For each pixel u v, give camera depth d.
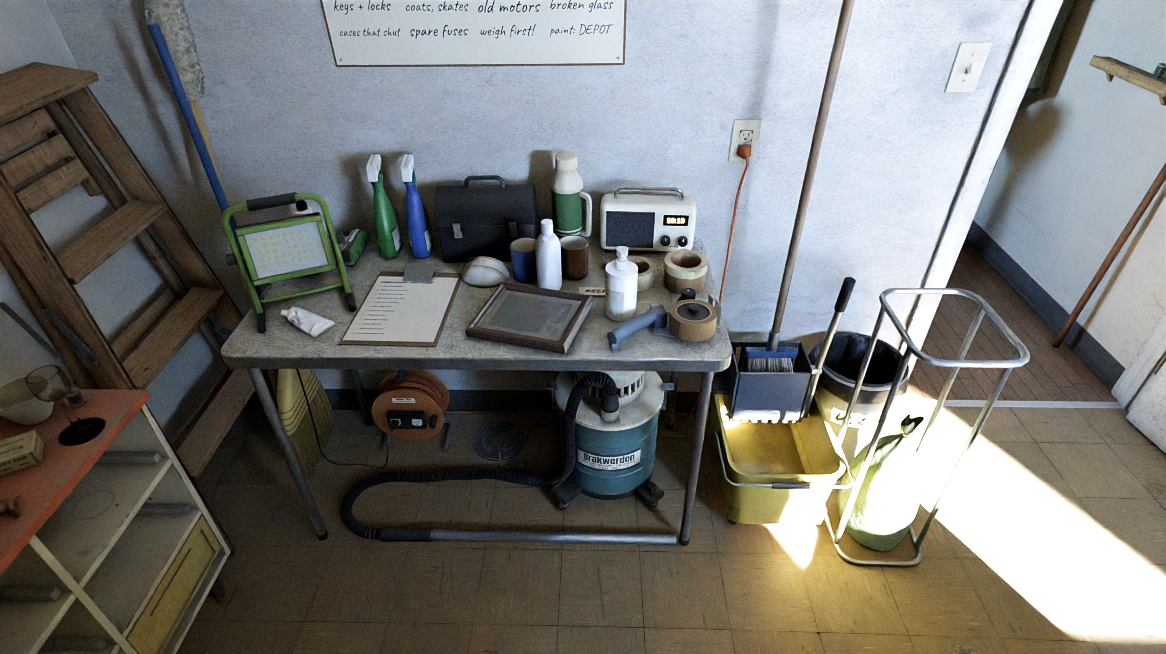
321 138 1.758
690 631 1.684
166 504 1.583
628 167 1.779
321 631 1.703
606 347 1.458
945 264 1.917
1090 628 1.682
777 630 1.683
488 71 1.636
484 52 1.603
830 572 1.814
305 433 2.090
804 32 1.560
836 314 1.696
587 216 1.721
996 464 2.119
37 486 1.179
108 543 1.304
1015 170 2.949
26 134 1.471
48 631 1.169
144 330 1.812
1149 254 2.247
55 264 1.413
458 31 1.576
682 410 2.329
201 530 1.611
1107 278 2.424
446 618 1.724
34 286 1.431
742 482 1.752
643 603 1.748
